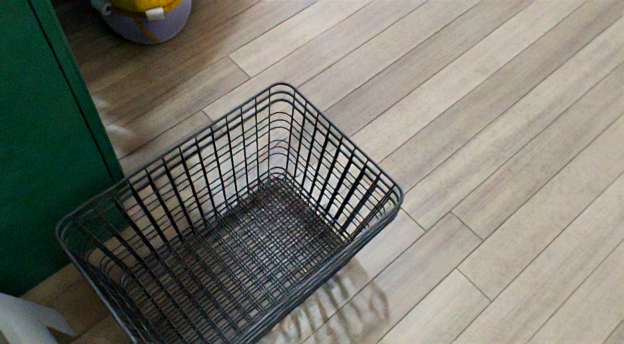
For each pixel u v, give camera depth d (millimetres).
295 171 1075
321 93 1261
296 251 1070
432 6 1417
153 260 1043
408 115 1246
